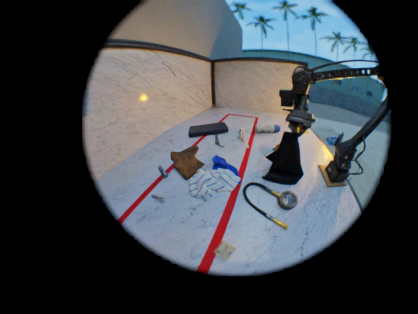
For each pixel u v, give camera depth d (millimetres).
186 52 700
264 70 1073
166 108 681
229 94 1339
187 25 648
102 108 215
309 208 212
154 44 391
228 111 1238
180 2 420
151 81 498
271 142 620
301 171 323
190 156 456
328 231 110
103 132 228
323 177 318
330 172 303
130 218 118
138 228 105
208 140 632
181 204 240
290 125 321
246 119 994
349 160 220
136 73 374
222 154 512
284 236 148
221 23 1178
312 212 194
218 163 422
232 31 1640
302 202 241
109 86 232
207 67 1131
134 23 228
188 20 625
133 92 389
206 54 1106
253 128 808
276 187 322
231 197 291
